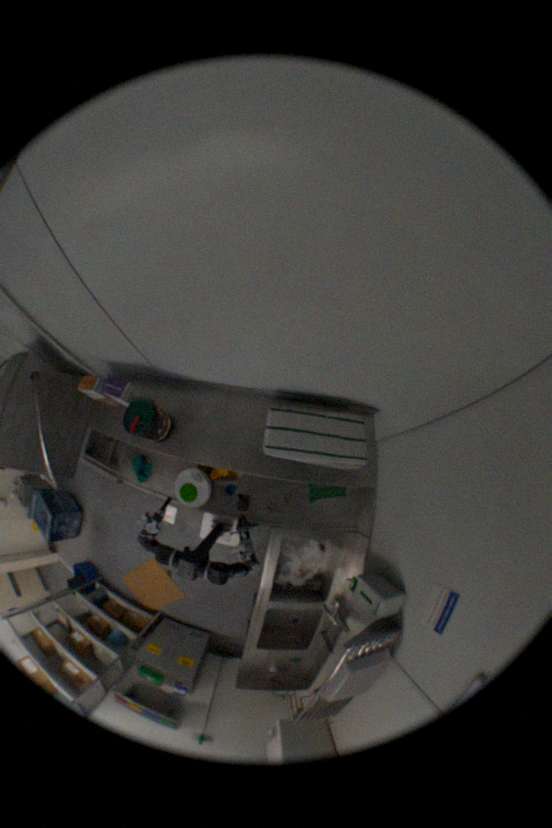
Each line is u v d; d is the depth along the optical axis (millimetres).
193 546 1524
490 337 140
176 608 1132
